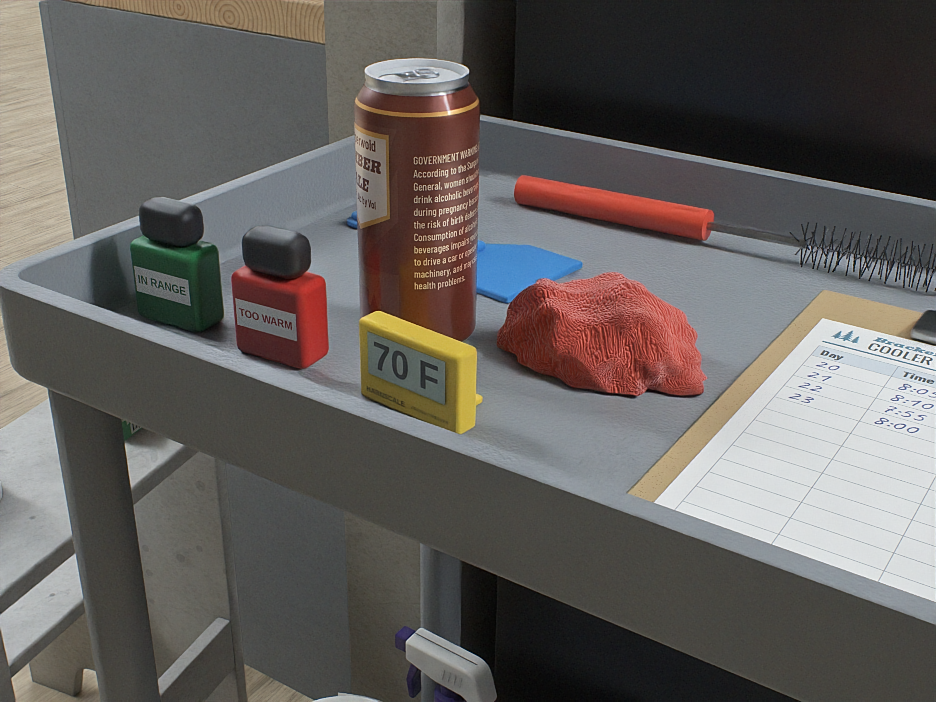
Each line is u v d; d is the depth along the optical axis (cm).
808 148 86.6
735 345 67.5
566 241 81.8
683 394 61.7
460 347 56.6
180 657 128.3
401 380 58.8
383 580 126.6
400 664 130.5
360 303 65.3
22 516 103.7
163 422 59.2
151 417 59.6
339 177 86.7
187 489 127.7
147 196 133.5
